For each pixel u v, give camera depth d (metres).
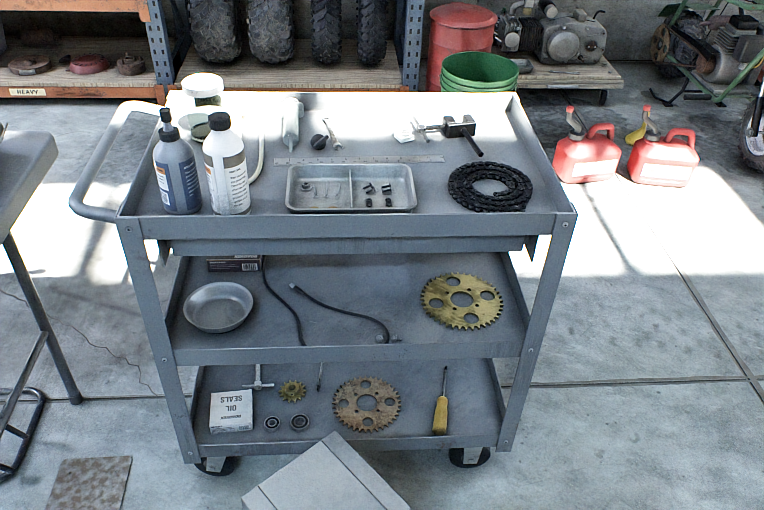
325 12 2.775
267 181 1.089
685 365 1.783
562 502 1.448
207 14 2.696
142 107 1.224
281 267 1.359
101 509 1.392
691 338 1.865
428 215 0.964
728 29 2.734
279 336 1.204
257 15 2.717
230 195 0.956
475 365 1.546
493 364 1.499
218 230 0.957
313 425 1.395
